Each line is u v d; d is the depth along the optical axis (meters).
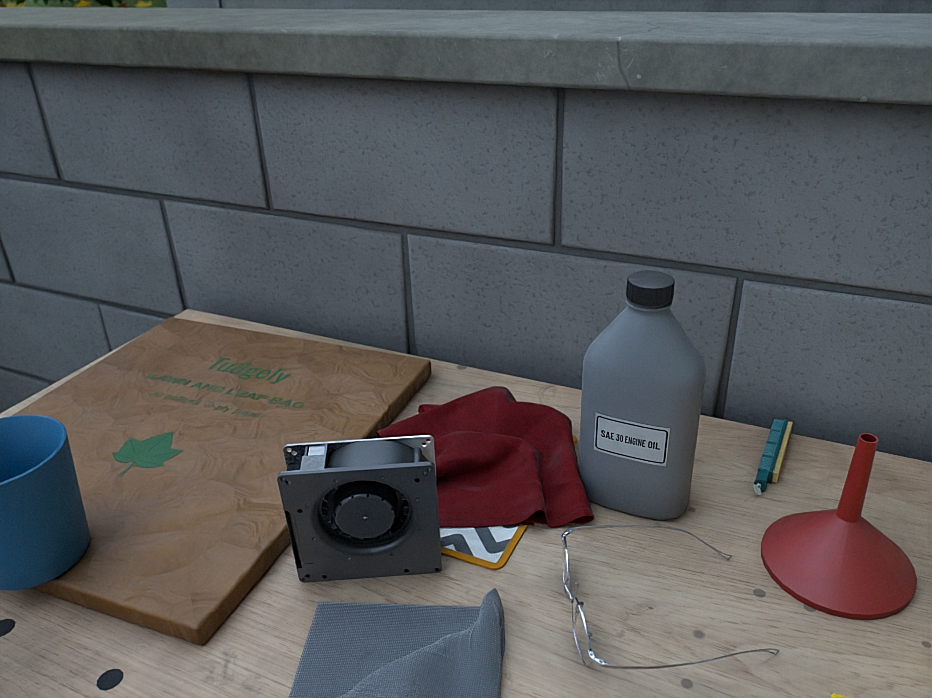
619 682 0.552
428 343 1.017
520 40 0.758
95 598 0.614
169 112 1.029
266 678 0.564
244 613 0.619
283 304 1.100
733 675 0.554
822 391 0.814
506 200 0.873
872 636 0.580
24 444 0.655
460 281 0.950
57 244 1.259
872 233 0.725
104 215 1.178
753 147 0.735
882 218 0.715
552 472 0.739
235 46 0.905
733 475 0.755
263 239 1.060
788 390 0.829
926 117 0.665
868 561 0.604
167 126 1.042
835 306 0.768
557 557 0.664
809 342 0.796
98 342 1.335
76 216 1.207
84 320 1.324
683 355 0.626
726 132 0.740
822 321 0.781
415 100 0.865
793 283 0.781
